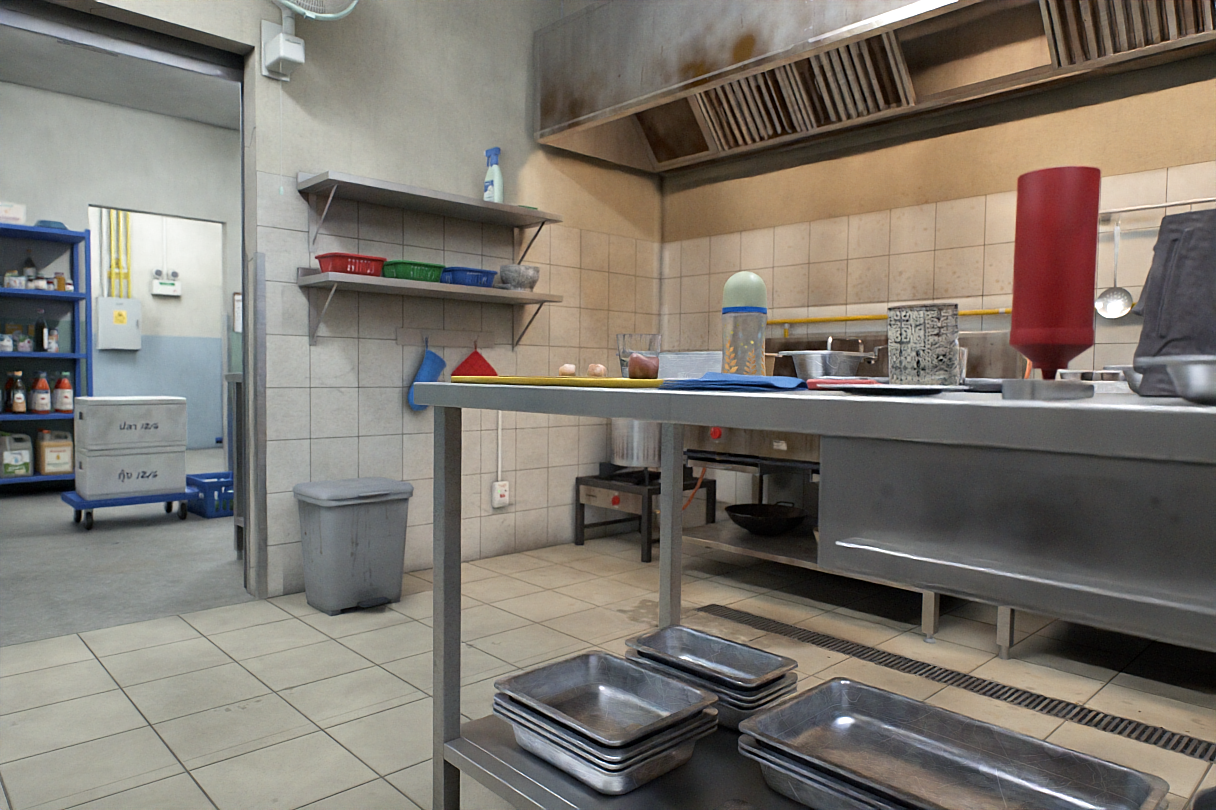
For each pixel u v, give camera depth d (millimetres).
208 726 1920
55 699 2063
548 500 3928
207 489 4541
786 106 3559
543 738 1310
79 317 5680
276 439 2998
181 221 8229
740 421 896
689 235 4262
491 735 1457
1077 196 812
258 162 2911
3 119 5365
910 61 3334
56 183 5583
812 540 3288
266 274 2948
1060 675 2319
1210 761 1806
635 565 3585
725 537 3327
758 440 3034
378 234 3249
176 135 6095
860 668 2355
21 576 3262
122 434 4255
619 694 1516
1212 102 2609
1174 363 634
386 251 3276
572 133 3845
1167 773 1748
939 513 761
